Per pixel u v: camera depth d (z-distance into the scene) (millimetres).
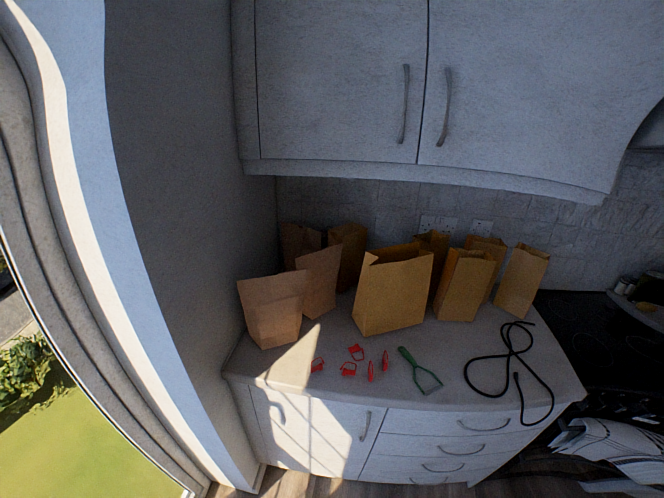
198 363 549
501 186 583
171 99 391
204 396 576
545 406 538
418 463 772
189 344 513
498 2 375
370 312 725
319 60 527
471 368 640
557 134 474
